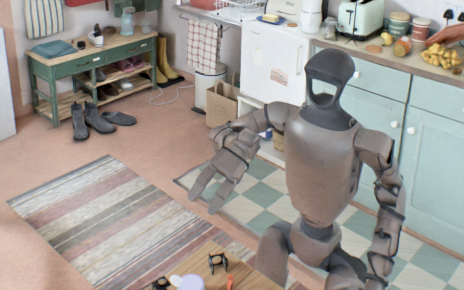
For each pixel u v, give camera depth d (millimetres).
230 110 3361
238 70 3851
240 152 1235
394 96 2439
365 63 2511
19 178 2926
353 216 2662
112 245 2422
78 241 2443
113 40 3770
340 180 1301
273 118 1401
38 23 3507
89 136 3390
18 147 3242
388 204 1355
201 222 2590
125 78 4026
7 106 3289
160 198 2769
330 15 3169
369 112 2566
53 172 2989
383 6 2770
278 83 2937
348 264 1394
